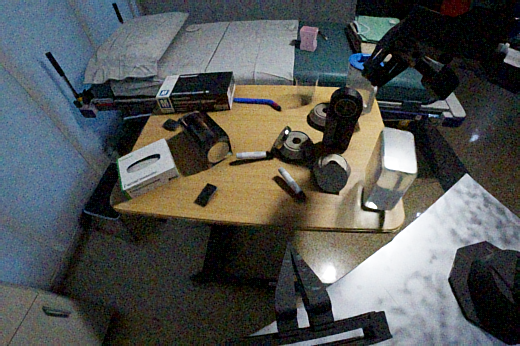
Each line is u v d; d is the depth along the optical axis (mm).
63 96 1277
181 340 1098
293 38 1294
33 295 711
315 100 811
